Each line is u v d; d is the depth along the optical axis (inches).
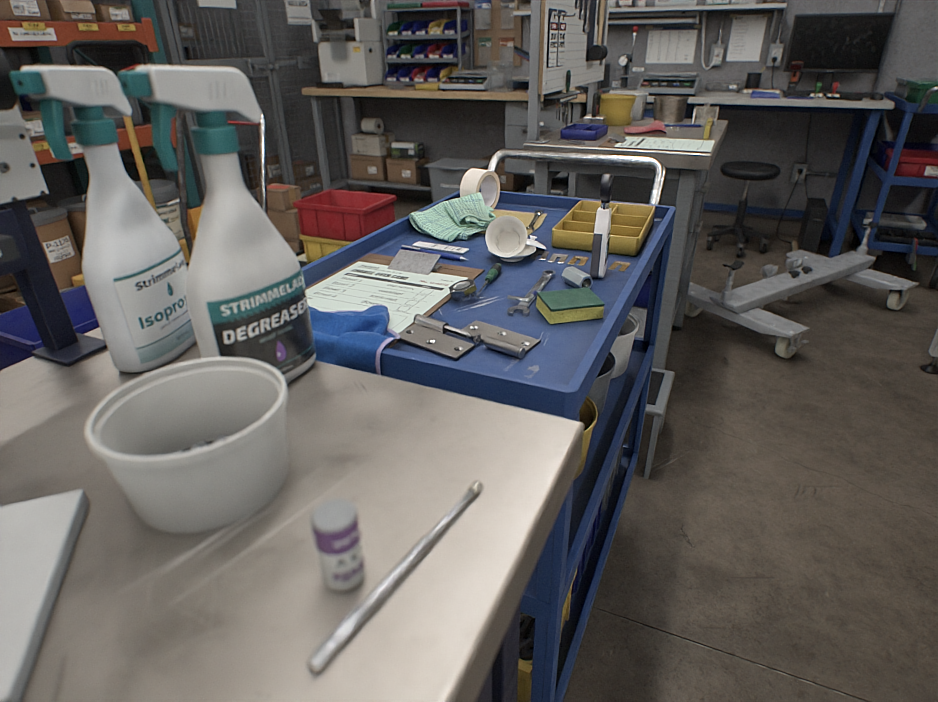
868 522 62.37
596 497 35.45
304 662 11.64
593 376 25.69
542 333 29.95
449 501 15.71
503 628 13.70
